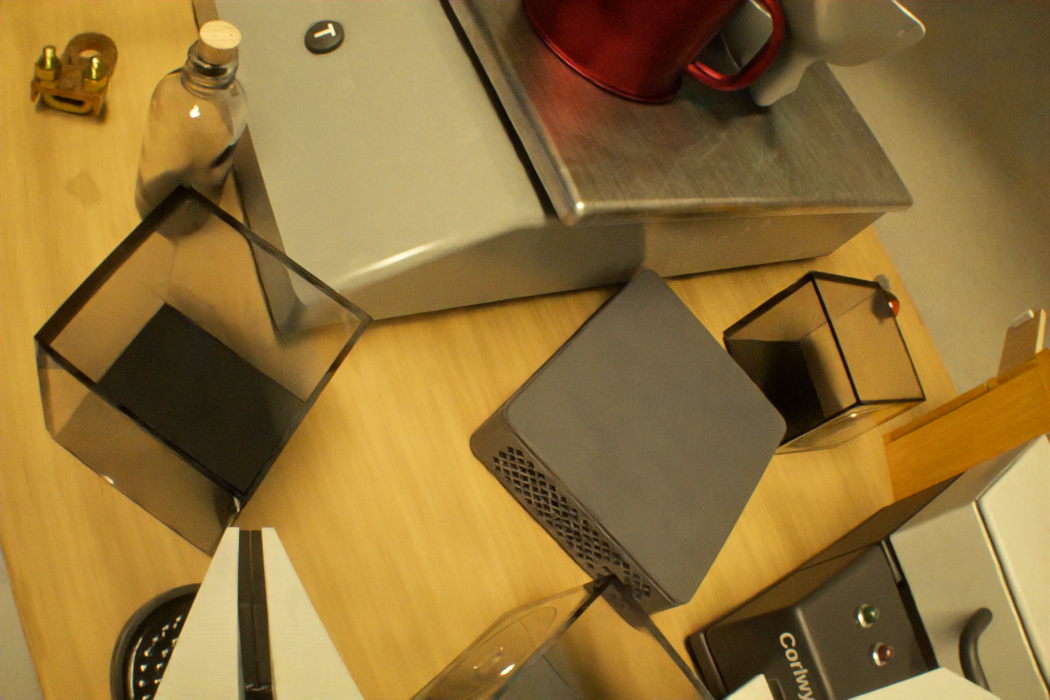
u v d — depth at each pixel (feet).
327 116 0.997
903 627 1.033
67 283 0.906
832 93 1.515
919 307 2.066
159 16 1.167
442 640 0.956
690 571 1.046
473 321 1.208
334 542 0.946
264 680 0.337
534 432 1.021
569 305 1.323
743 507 1.150
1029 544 0.970
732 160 1.144
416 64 1.019
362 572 0.947
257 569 0.371
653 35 0.980
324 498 0.966
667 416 1.153
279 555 0.387
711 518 1.108
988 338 1.894
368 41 1.032
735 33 1.243
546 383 1.067
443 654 0.948
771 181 1.178
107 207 0.980
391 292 0.989
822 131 1.384
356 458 1.012
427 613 0.963
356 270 0.933
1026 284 1.771
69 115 1.004
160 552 0.831
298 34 1.040
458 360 1.162
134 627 0.742
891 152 2.041
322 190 0.964
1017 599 0.908
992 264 1.847
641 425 1.119
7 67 0.979
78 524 0.793
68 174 0.967
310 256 0.939
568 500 1.027
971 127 1.813
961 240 1.913
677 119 1.117
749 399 1.265
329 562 0.931
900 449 1.581
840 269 1.861
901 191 1.472
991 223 1.826
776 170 1.205
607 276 1.264
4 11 1.014
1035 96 1.642
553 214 0.988
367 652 0.902
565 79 1.021
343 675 0.263
